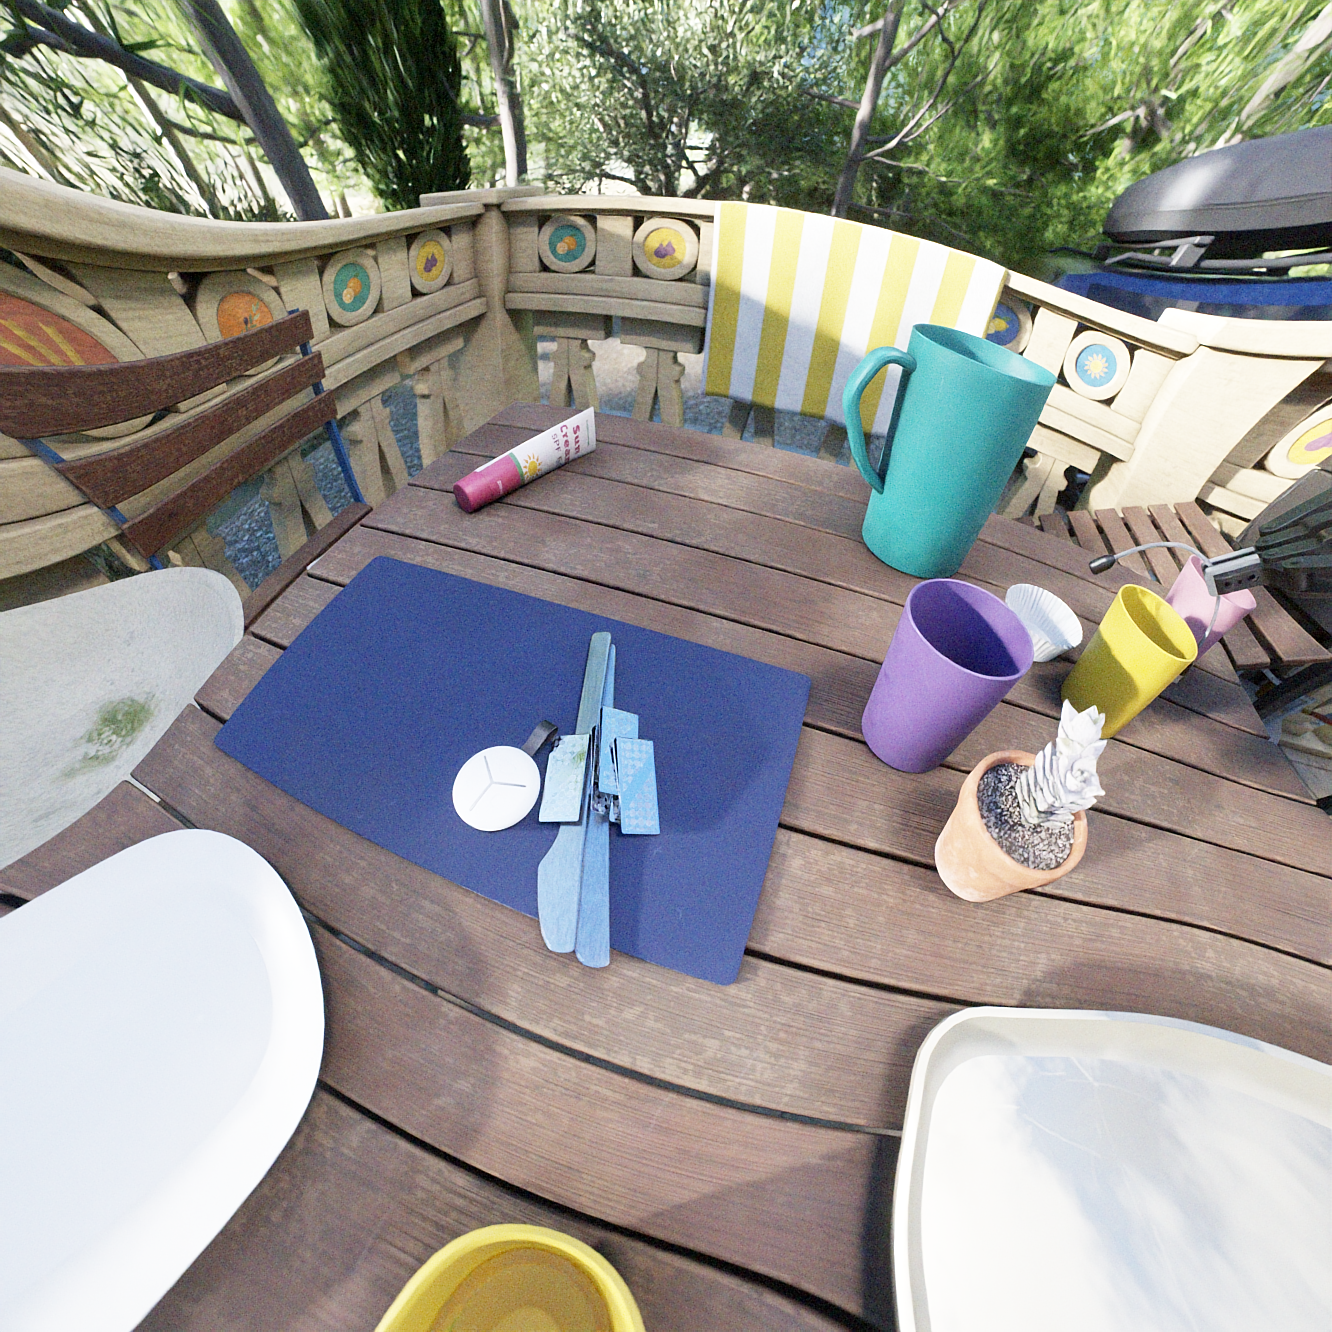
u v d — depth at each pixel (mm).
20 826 351
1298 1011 231
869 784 322
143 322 533
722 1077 214
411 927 244
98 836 237
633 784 290
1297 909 270
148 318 536
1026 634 273
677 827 293
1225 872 285
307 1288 146
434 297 1037
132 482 501
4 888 218
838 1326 150
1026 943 259
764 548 464
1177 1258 169
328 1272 148
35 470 484
